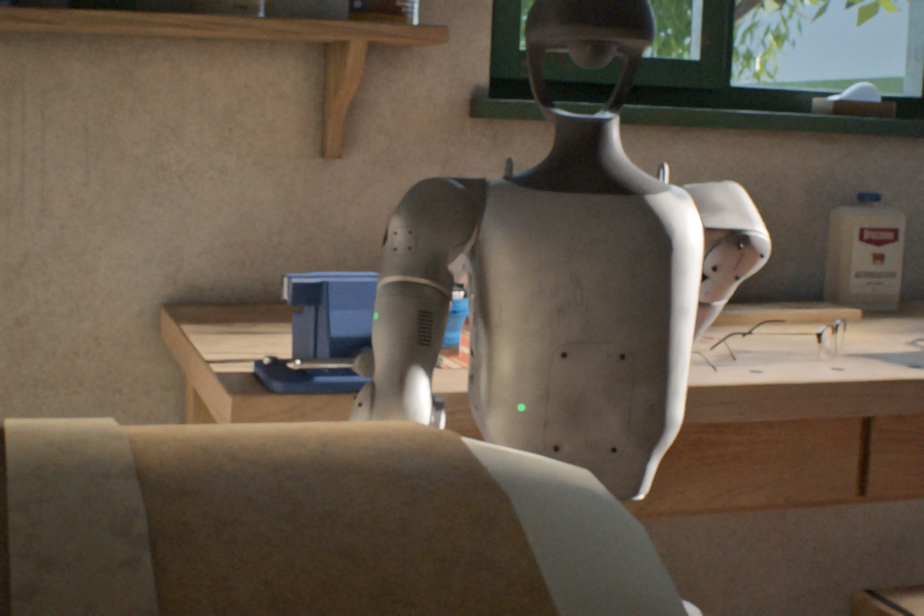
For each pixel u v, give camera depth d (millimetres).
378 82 2170
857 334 2089
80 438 820
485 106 2195
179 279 2123
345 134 2167
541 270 1259
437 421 1229
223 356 1721
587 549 804
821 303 2282
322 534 756
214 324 1953
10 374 2068
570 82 2401
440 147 2214
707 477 1761
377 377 1232
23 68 2012
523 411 1281
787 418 1719
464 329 1986
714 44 2431
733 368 1776
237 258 2145
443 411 1236
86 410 2109
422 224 1259
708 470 1760
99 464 787
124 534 720
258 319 2011
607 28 1239
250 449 842
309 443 860
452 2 2187
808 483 1807
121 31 1925
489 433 1292
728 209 1318
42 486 752
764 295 2422
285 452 843
